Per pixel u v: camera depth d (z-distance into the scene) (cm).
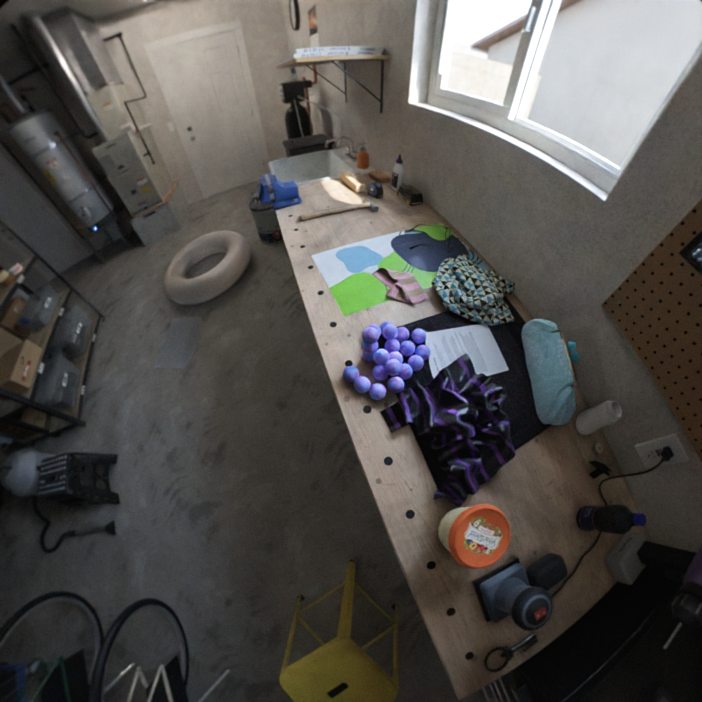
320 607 93.5
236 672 70.5
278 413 146.7
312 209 95.1
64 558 87.4
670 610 20.6
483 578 35.3
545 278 57.9
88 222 196.2
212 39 134.8
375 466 49.2
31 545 86.2
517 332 63.6
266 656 77.0
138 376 159.4
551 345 50.7
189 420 143.8
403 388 56.8
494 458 45.7
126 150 153.1
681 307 24.3
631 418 39.9
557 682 21.1
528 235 57.8
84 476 118.5
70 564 86.4
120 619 52.1
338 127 149.8
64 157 134.4
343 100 122.1
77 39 70.6
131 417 143.2
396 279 73.3
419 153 86.3
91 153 167.4
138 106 155.1
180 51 132.3
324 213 90.3
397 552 40.6
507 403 54.1
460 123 58.9
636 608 24.8
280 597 95.5
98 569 88.9
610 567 31.3
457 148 66.5
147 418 143.4
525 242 59.9
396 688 37.4
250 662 74.4
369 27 63.6
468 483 42.1
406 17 47.0
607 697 15.8
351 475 129.4
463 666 26.8
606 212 33.7
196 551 104.8
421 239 83.4
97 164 181.0
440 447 47.5
